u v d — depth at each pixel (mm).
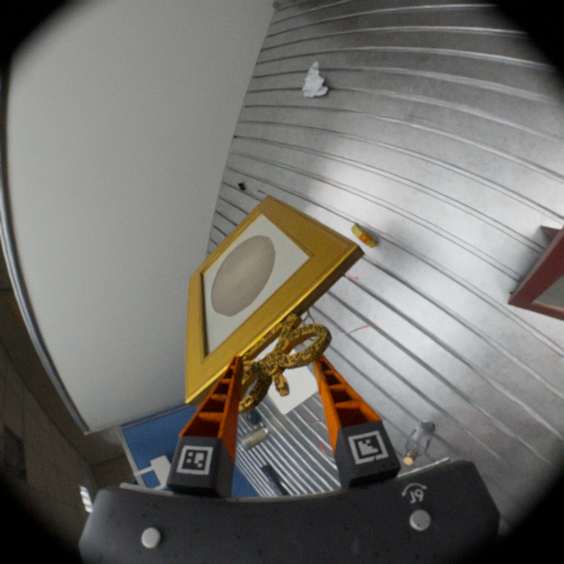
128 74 386
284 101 507
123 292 701
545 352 203
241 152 651
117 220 579
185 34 400
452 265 309
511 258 239
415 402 363
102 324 693
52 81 285
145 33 345
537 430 198
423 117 297
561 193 173
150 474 882
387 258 390
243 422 832
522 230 223
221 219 760
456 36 213
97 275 610
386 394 412
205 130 608
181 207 699
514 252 235
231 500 60
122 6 275
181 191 671
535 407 206
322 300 505
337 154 432
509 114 200
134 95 427
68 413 3026
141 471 872
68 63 285
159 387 1053
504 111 204
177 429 1175
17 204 360
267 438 704
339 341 482
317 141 460
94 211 519
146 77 417
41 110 302
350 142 406
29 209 388
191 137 594
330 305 491
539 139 180
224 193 734
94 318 662
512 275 247
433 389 338
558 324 190
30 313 487
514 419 228
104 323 698
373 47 319
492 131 226
